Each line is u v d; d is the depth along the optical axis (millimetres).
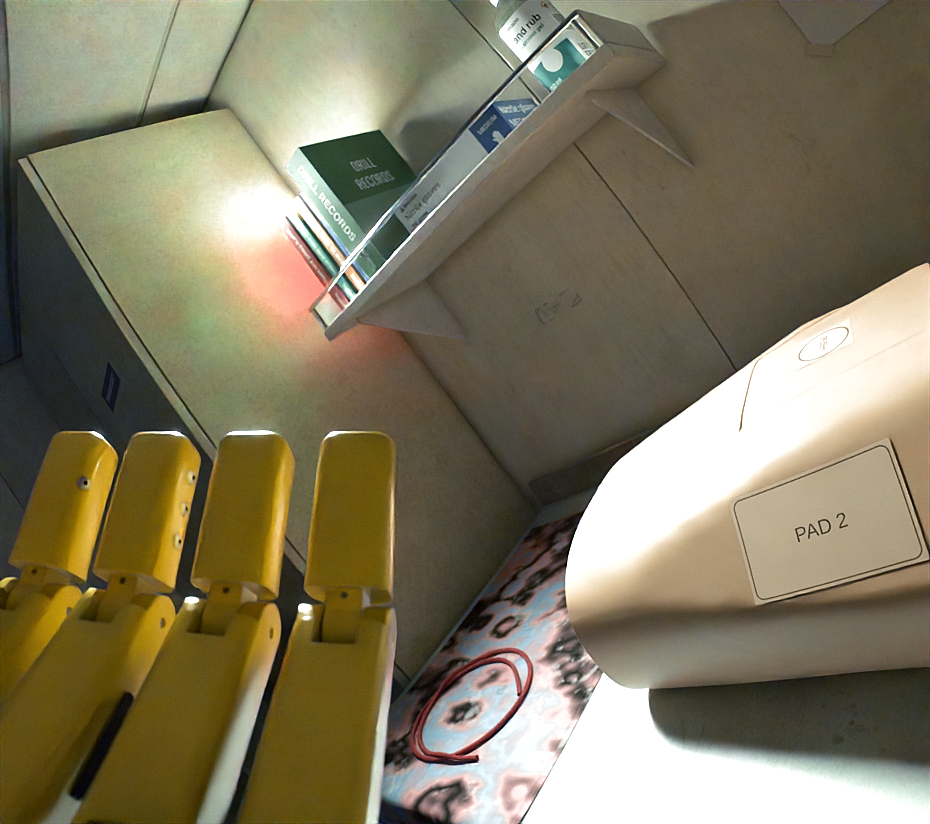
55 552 86
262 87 1075
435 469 1115
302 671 71
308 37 955
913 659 280
